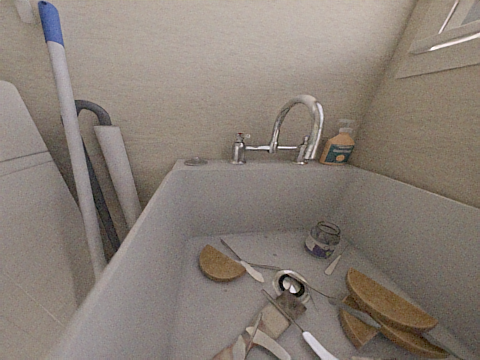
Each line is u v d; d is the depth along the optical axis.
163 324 0.263
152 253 0.241
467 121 0.339
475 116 0.329
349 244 0.543
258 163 0.519
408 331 0.280
